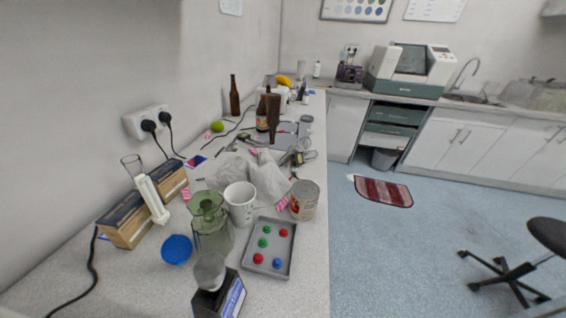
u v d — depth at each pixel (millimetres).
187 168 676
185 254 388
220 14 901
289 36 2155
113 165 513
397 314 1095
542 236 967
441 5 1755
